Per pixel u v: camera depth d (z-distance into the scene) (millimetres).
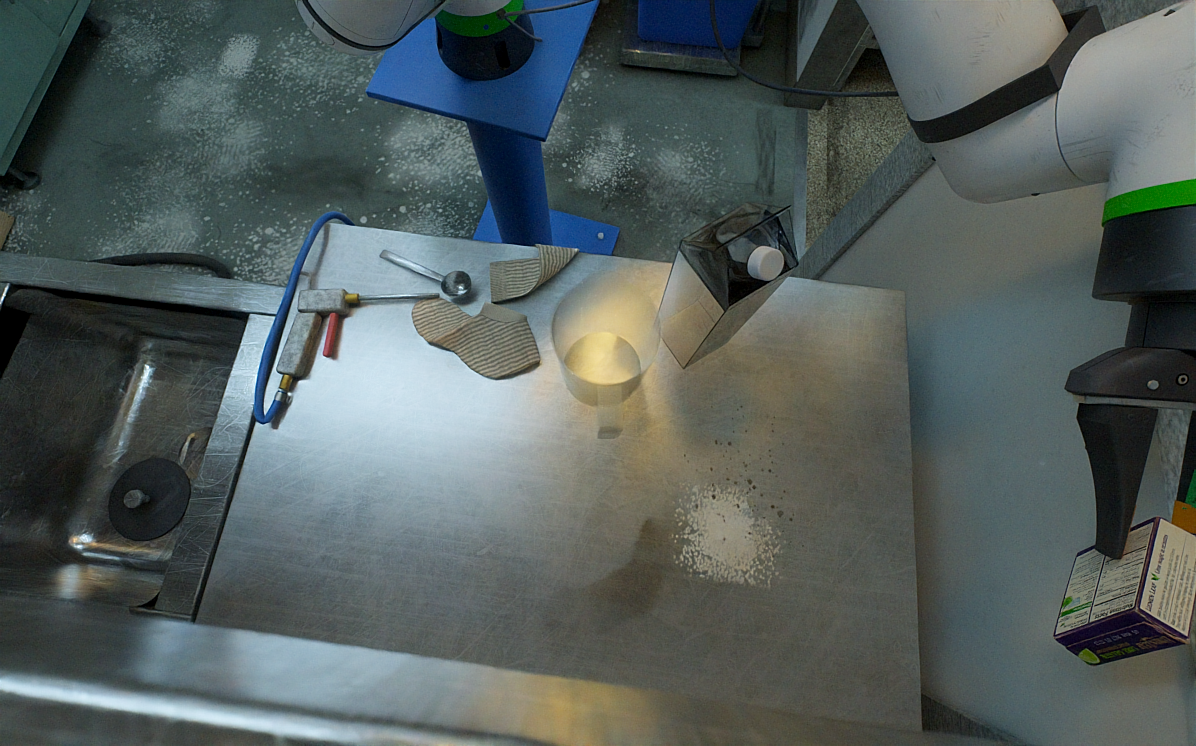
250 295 658
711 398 622
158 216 1596
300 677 70
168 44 1774
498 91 767
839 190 1620
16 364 682
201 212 1600
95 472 803
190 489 805
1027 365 554
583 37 795
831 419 615
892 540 579
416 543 578
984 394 611
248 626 556
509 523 584
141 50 1767
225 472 599
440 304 650
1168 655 391
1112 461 330
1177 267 299
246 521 585
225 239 1575
